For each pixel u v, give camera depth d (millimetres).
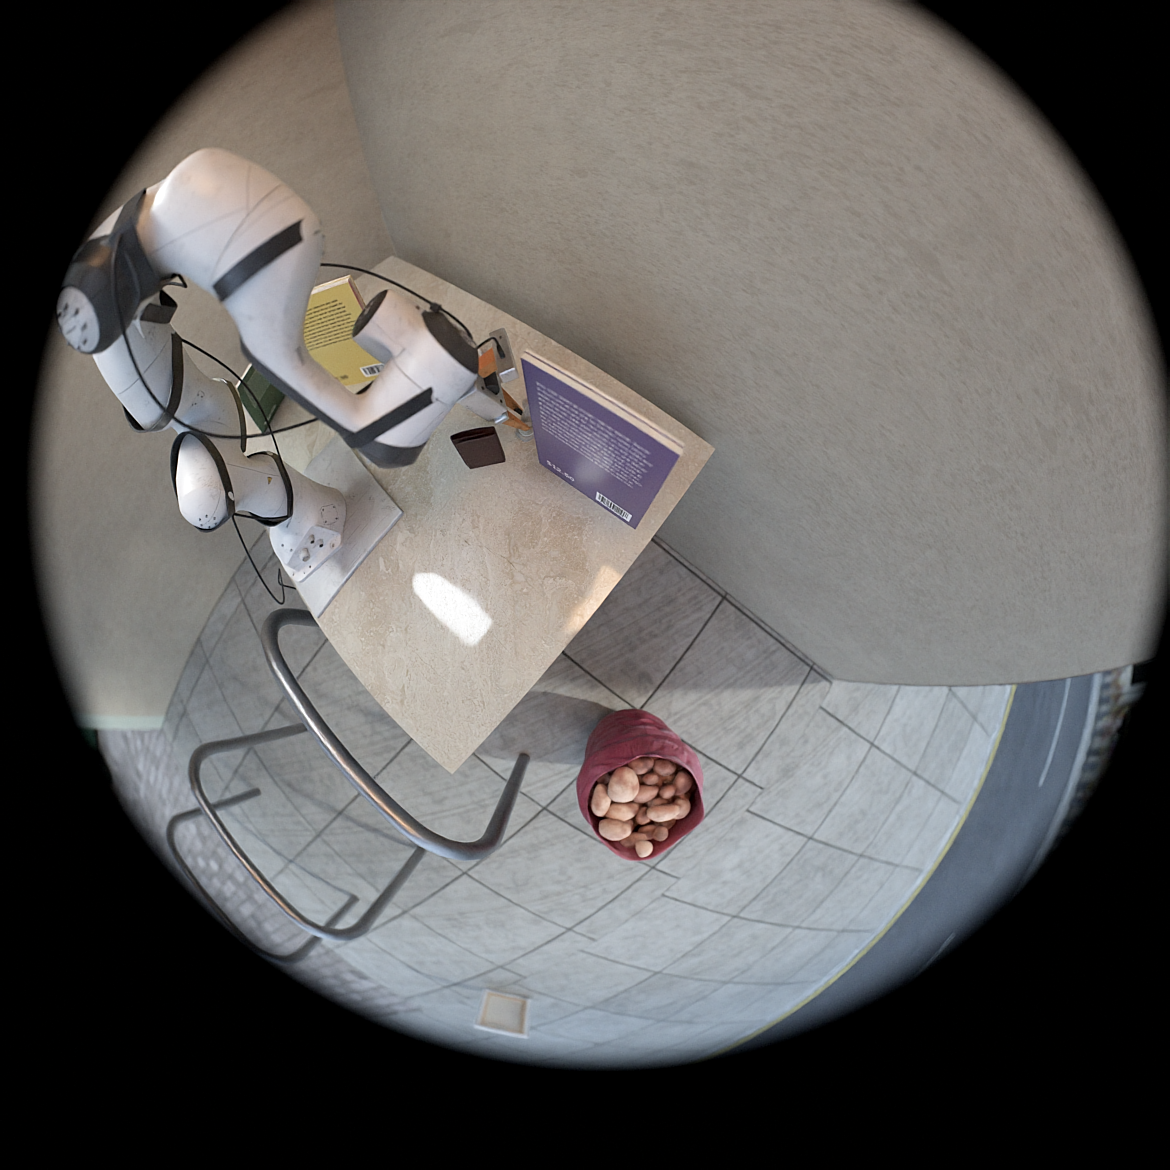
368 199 828
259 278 138
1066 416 153
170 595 747
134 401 116
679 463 714
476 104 380
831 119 174
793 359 491
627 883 867
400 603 561
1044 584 263
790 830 975
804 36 95
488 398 513
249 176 84
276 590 1212
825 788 1062
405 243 1009
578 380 398
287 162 445
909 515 498
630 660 1303
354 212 824
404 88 367
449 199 679
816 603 969
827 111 168
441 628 554
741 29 123
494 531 631
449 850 392
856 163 201
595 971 544
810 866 853
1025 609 320
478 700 513
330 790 873
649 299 605
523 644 560
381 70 310
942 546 464
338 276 975
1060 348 125
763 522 885
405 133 514
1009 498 293
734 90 208
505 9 161
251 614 1133
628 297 634
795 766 1124
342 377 698
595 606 596
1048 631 265
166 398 159
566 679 1256
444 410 354
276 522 437
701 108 253
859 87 117
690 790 703
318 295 467
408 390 310
